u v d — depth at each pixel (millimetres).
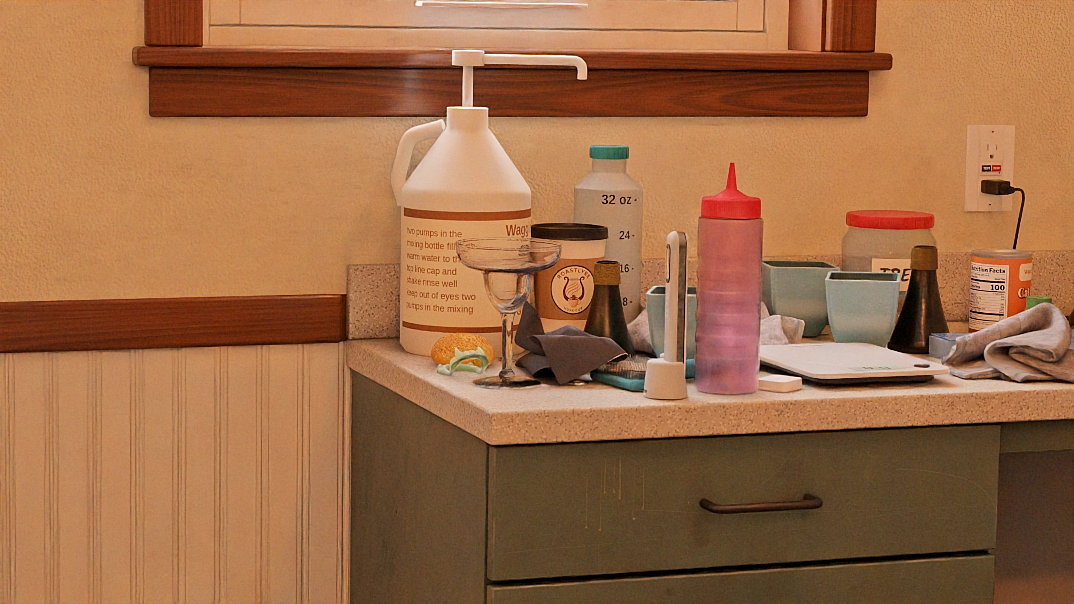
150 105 2982
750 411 2681
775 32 3357
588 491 2641
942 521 2786
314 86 3042
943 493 2782
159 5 2965
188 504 3068
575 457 2632
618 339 2949
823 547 2741
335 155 3076
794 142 3276
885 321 3016
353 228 3094
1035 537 3444
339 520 3134
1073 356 2888
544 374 2825
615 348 2771
